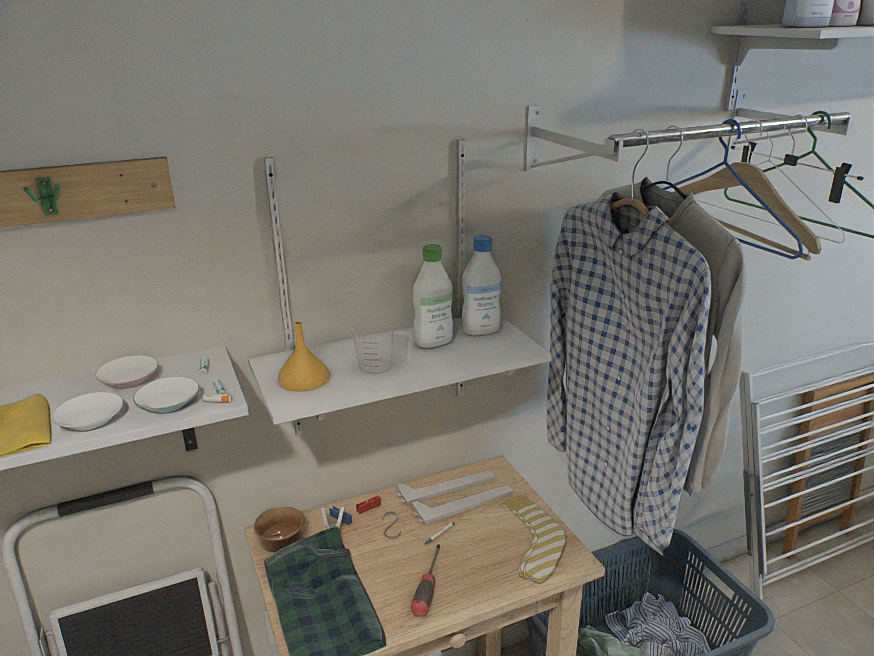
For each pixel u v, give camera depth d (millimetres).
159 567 1571
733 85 1695
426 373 1380
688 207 1307
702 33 1615
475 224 1564
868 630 2221
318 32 1275
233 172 1309
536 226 1633
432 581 1427
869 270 2213
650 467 1432
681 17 1576
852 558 2506
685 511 2307
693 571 2206
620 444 1528
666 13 1556
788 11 1437
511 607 1403
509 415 1826
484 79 1441
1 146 1144
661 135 1304
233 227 1348
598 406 1564
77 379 1309
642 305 1355
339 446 1645
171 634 1559
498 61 1438
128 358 1336
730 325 1253
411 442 1728
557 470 1980
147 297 1333
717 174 1513
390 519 1626
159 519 1525
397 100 1383
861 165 2009
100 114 1184
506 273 1649
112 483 1448
